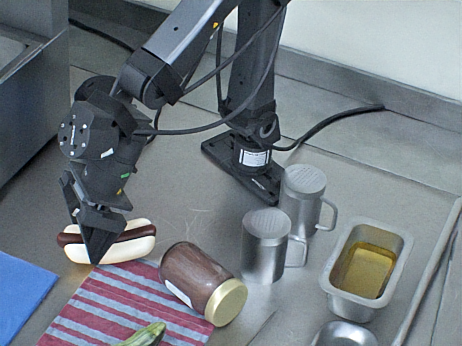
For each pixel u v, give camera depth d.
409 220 1.581
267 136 1.564
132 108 1.364
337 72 1.821
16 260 1.429
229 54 1.905
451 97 1.759
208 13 1.324
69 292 1.401
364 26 1.755
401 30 1.727
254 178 1.617
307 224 1.511
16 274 1.408
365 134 1.754
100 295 1.396
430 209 1.606
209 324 1.370
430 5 1.675
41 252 1.459
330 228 1.511
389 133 1.762
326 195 1.614
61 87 1.626
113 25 1.978
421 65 1.749
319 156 1.693
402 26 1.722
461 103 1.749
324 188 1.488
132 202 1.563
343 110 1.806
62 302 1.384
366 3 1.727
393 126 1.780
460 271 1.495
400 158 1.707
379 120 1.791
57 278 1.417
